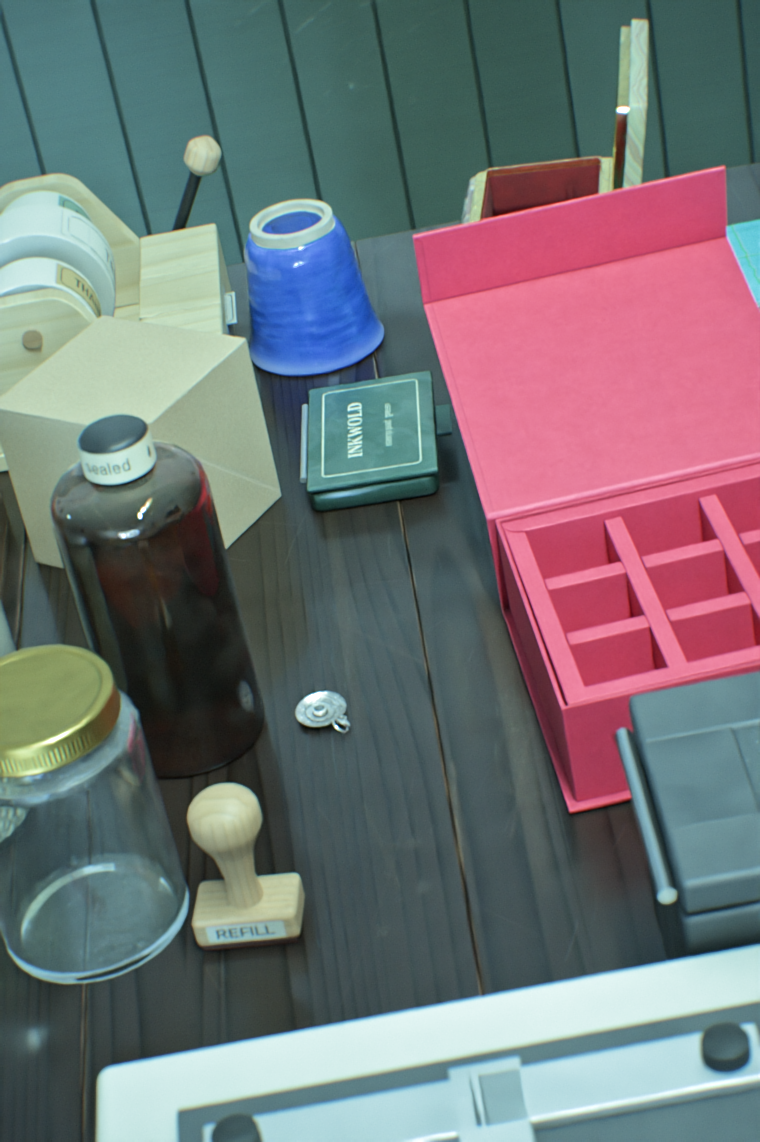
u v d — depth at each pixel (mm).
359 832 1094
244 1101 828
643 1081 798
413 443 1331
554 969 1001
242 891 1032
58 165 2601
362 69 2572
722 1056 792
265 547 1303
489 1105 801
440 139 2623
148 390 1259
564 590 1136
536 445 1210
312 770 1137
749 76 2615
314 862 1082
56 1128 974
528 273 1288
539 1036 834
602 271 1290
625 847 1055
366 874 1070
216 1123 806
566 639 1105
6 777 985
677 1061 803
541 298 1282
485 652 1191
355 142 2617
